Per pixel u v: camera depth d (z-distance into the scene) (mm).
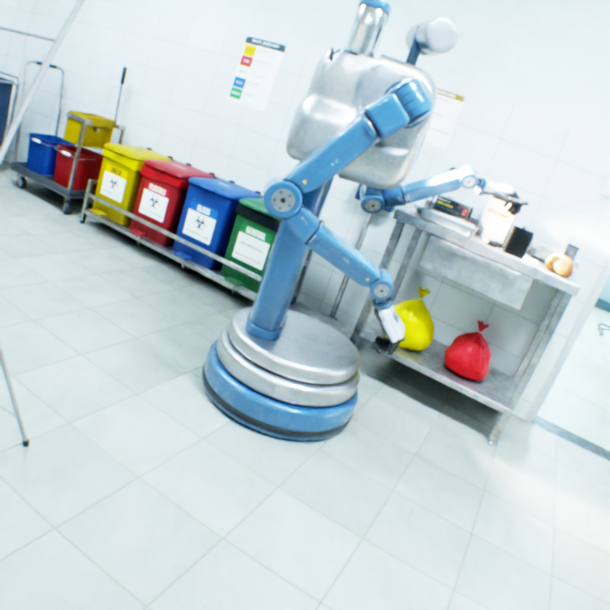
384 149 1589
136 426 1596
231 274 2848
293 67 2899
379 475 1777
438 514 1663
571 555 1637
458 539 1567
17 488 1189
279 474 1613
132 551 1148
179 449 1565
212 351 1958
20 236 2722
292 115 2951
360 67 1519
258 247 2747
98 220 3163
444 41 1551
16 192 3447
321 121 1547
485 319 2653
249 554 1264
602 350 4853
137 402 1716
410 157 1610
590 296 2401
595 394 3441
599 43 2194
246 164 3135
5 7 3589
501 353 2641
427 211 2200
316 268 3037
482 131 2510
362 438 1975
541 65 2333
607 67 2199
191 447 1594
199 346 2249
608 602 1444
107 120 3333
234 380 1805
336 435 1938
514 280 2071
